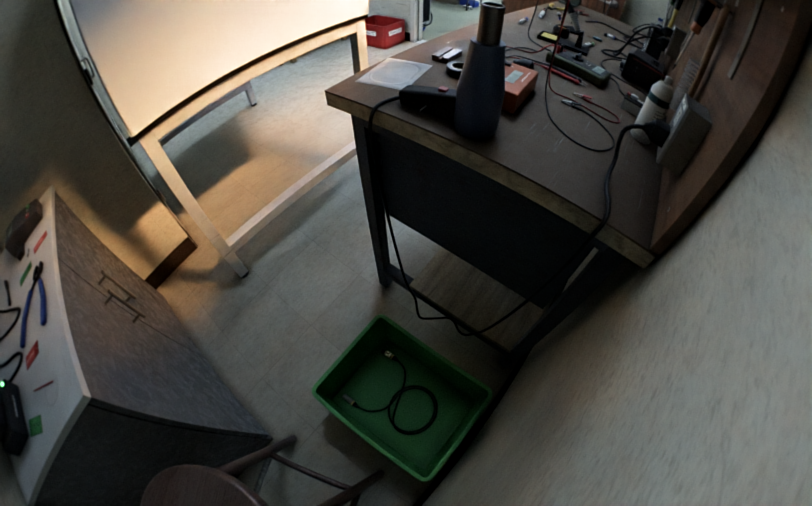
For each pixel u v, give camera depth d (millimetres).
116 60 450
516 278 784
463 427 869
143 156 1971
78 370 292
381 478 941
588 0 1505
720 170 242
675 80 620
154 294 1099
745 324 141
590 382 397
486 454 654
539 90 625
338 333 1245
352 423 857
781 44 99
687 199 312
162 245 1262
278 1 731
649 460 165
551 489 274
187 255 1429
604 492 187
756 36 151
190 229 1534
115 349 477
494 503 381
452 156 533
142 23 448
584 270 580
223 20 639
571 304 646
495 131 510
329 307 1306
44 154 541
